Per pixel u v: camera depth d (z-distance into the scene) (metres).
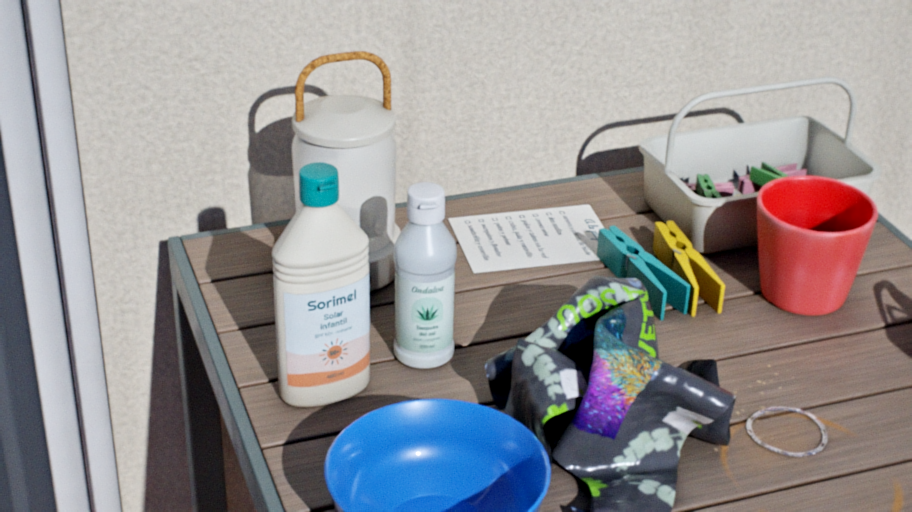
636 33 1.561
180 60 1.405
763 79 1.647
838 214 1.377
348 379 1.217
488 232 1.466
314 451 1.168
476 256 1.426
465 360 1.279
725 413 1.154
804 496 1.135
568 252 1.436
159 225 1.485
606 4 1.531
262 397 1.227
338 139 1.284
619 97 1.594
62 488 1.684
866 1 1.641
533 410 1.131
